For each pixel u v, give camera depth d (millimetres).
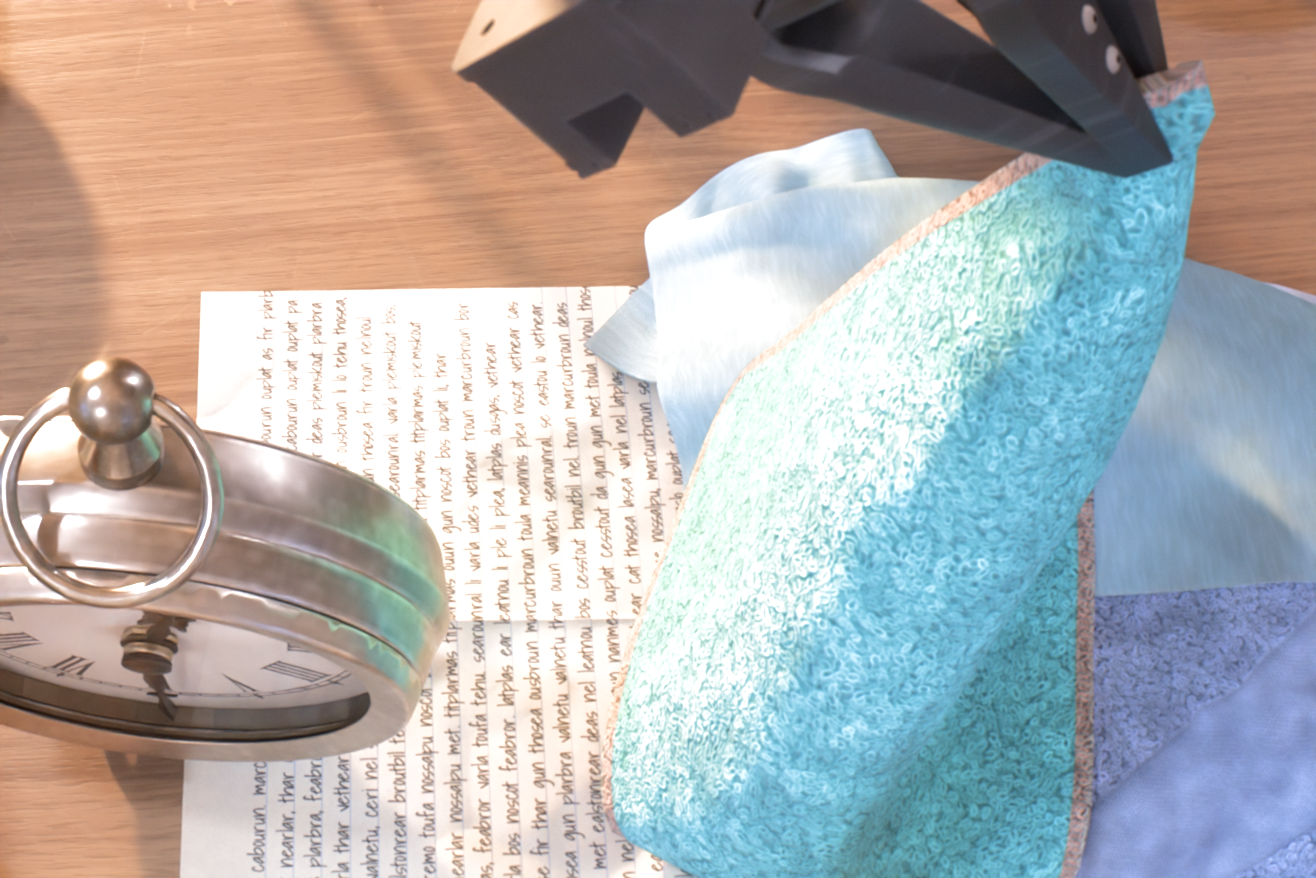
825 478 382
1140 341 322
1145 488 455
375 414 536
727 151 575
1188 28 585
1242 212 545
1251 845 413
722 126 580
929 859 427
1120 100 277
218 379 547
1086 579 444
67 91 610
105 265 572
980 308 338
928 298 358
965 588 359
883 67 284
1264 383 460
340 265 565
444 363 543
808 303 511
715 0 234
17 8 631
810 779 395
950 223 357
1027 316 326
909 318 364
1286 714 415
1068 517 353
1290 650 422
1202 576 440
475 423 531
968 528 351
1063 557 447
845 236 524
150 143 596
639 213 565
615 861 460
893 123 575
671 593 459
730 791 413
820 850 405
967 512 349
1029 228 327
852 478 371
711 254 535
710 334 518
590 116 251
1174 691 427
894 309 373
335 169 584
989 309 335
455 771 477
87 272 571
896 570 365
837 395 390
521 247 562
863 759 389
